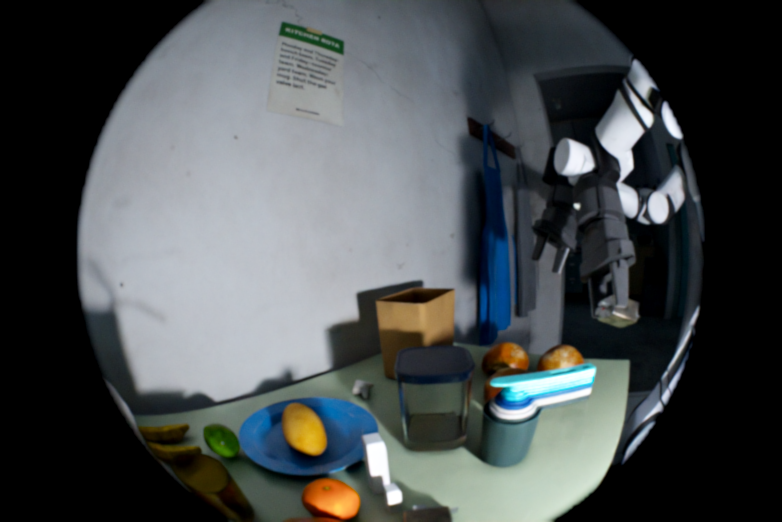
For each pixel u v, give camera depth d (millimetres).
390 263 800
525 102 1589
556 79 3009
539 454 271
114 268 316
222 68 446
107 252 303
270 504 200
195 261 444
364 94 737
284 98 565
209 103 441
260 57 508
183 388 398
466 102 1161
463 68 1178
